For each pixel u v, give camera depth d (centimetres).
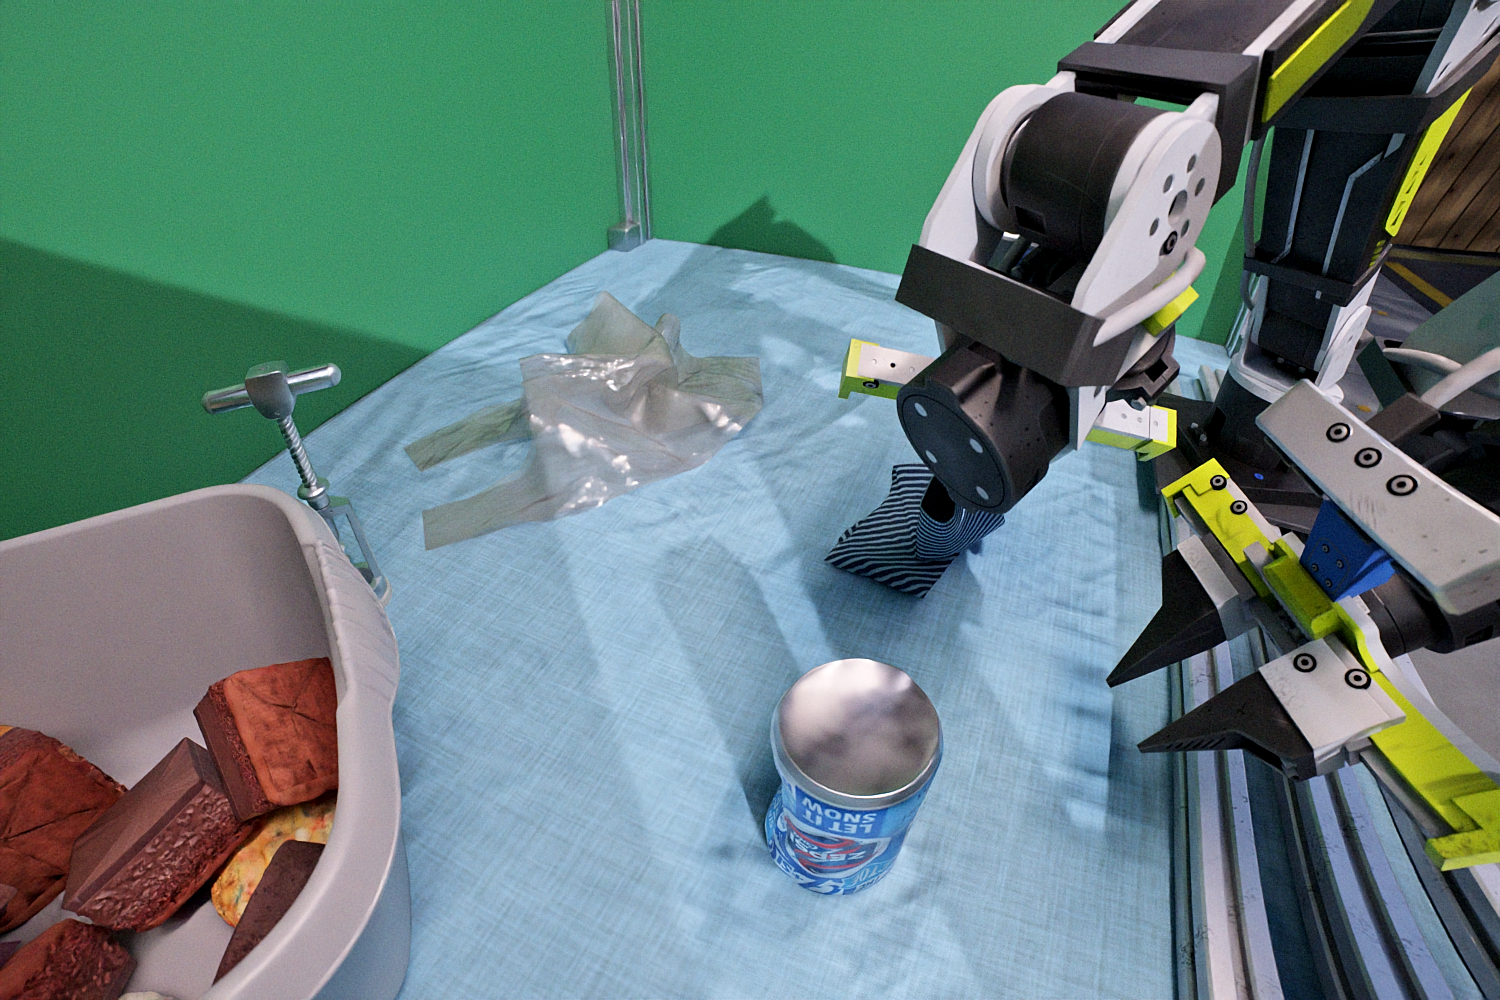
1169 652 28.9
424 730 38.4
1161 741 26.6
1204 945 25.9
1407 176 31.8
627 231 102.5
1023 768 36.7
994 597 47.4
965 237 24.5
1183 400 60.0
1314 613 23.0
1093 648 43.4
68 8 38.8
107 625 32.2
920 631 45.0
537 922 30.0
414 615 45.7
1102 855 32.2
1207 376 68.7
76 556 30.3
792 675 42.3
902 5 75.9
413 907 30.2
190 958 27.3
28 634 30.4
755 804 35.4
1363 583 22.1
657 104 96.2
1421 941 25.9
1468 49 27.9
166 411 49.9
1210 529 30.1
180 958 27.3
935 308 23.2
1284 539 25.4
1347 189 33.6
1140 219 18.6
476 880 31.5
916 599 47.3
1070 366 19.0
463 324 81.2
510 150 79.5
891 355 35.1
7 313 39.4
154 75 43.0
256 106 49.8
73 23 39.1
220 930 28.2
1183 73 19.1
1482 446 22.9
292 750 29.1
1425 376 25.0
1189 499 31.5
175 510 31.7
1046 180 20.4
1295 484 49.5
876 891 31.5
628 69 90.6
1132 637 44.0
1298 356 45.5
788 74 86.6
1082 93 20.7
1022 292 20.1
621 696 41.0
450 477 58.3
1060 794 35.2
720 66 89.4
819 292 91.1
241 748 27.9
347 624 24.8
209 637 35.2
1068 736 38.2
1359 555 21.2
